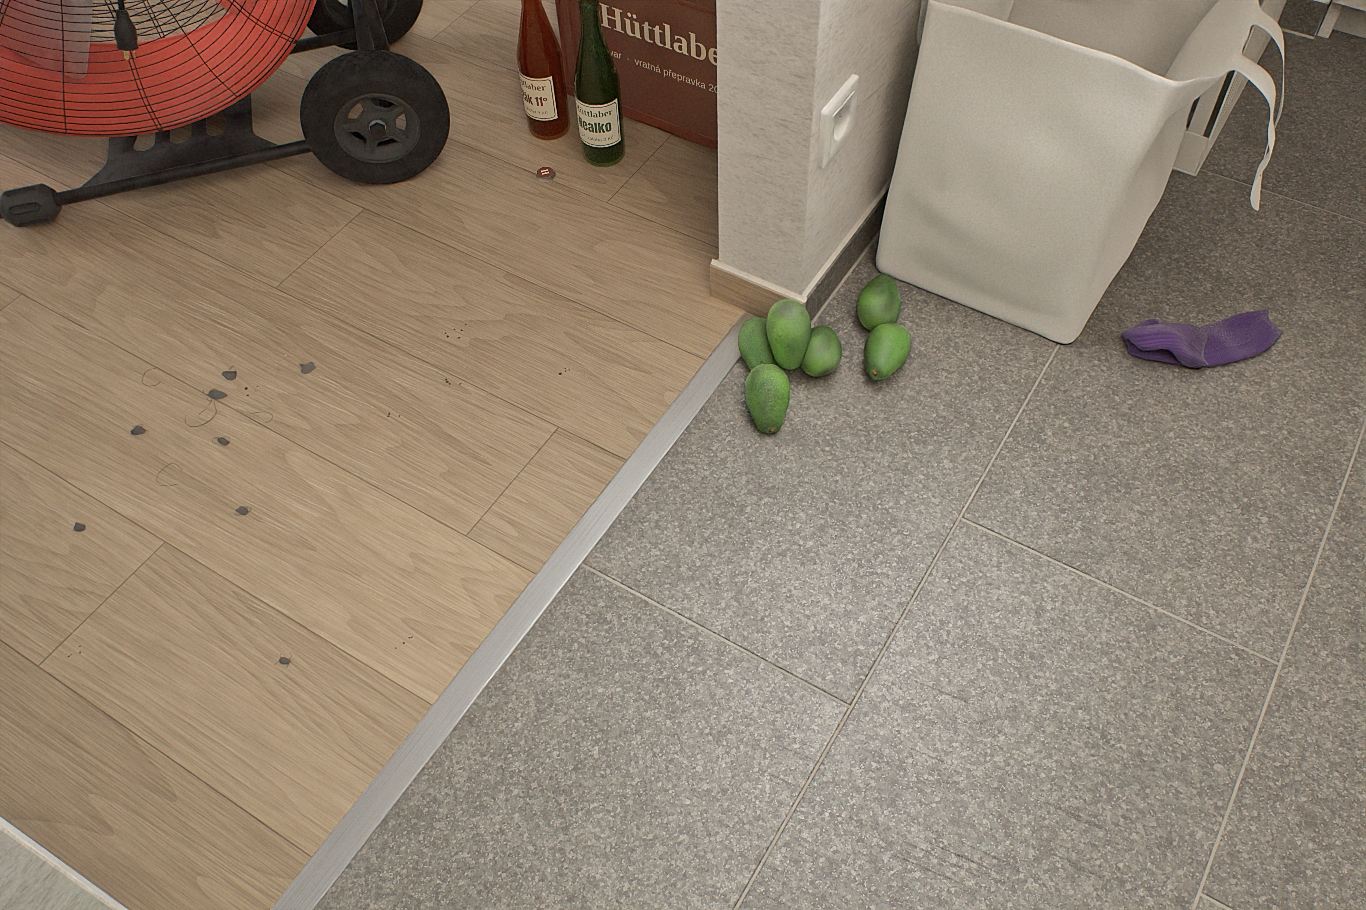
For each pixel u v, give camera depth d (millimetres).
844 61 1336
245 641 1336
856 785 1217
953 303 1619
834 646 1313
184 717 1283
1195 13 1547
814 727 1256
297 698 1293
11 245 1739
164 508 1449
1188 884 1149
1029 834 1182
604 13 1746
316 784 1233
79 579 1391
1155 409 1500
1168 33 1592
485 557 1395
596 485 1452
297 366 1582
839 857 1174
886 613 1336
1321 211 1708
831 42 1279
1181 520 1399
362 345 1602
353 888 1168
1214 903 1139
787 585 1361
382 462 1482
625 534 1409
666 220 1734
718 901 1152
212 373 1579
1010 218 1446
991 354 1562
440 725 1267
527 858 1182
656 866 1173
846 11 1280
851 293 1635
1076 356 1556
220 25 1841
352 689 1297
